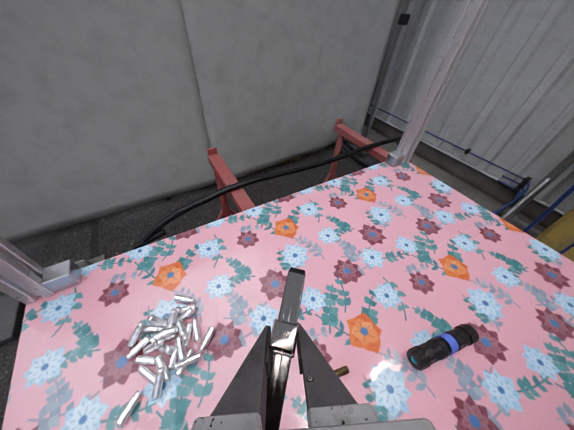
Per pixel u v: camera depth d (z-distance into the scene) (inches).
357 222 22.28
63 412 11.88
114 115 45.19
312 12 51.35
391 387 13.21
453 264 19.34
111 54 39.49
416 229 21.97
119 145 48.94
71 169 47.32
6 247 13.57
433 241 21.01
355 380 13.37
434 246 20.61
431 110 25.42
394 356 14.33
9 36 33.03
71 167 47.09
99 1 35.14
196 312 15.68
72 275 16.05
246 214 22.39
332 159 39.28
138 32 39.41
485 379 13.68
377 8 58.19
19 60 34.88
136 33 39.37
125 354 13.79
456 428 12.10
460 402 12.87
